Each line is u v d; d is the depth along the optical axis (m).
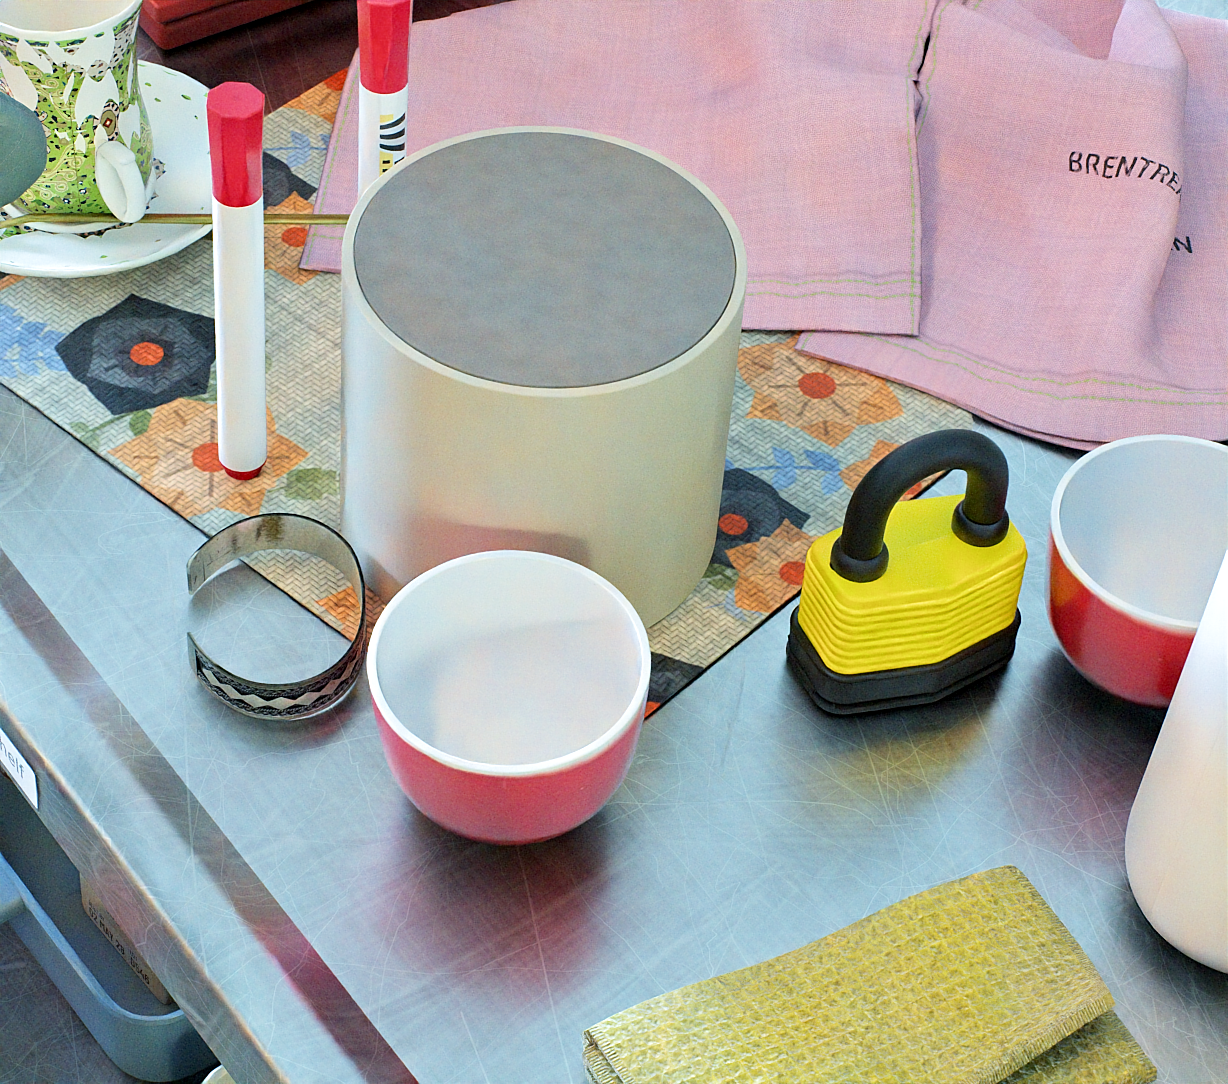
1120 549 0.995
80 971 1.250
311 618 0.980
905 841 0.938
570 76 1.144
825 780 0.951
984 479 0.936
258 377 0.985
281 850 0.922
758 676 0.976
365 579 0.987
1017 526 1.024
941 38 1.124
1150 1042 0.896
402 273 0.930
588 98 1.132
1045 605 0.969
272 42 1.159
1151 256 1.075
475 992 0.894
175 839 0.911
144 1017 1.238
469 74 1.140
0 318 1.055
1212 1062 0.893
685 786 0.946
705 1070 0.857
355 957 0.899
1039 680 0.982
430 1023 0.886
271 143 1.120
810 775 0.952
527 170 0.963
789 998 0.875
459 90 1.135
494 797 0.886
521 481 0.924
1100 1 1.155
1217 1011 0.905
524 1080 0.876
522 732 0.943
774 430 1.043
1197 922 0.893
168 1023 1.238
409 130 1.123
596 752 0.884
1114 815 0.949
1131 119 1.093
